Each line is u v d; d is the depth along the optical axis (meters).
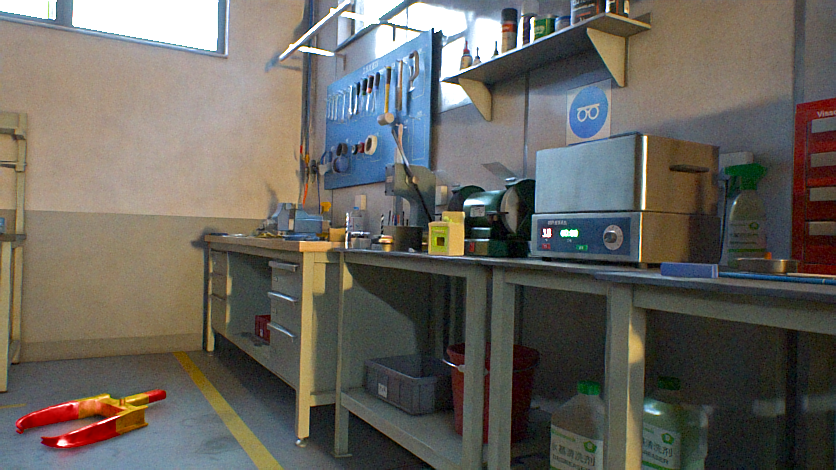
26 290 3.661
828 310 0.710
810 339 1.301
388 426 1.905
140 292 3.982
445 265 1.636
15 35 3.621
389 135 3.234
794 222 1.134
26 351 3.661
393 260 1.906
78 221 3.797
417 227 1.918
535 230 1.439
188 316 4.137
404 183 2.275
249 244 2.981
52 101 3.720
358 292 2.515
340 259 2.278
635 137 1.187
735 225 1.385
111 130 3.887
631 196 1.191
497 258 1.564
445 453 1.630
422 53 2.943
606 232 1.226
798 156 1.131
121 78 3.913
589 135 2.002
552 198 1.390
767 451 1.365
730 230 1.398
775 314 0.764
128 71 3.934
